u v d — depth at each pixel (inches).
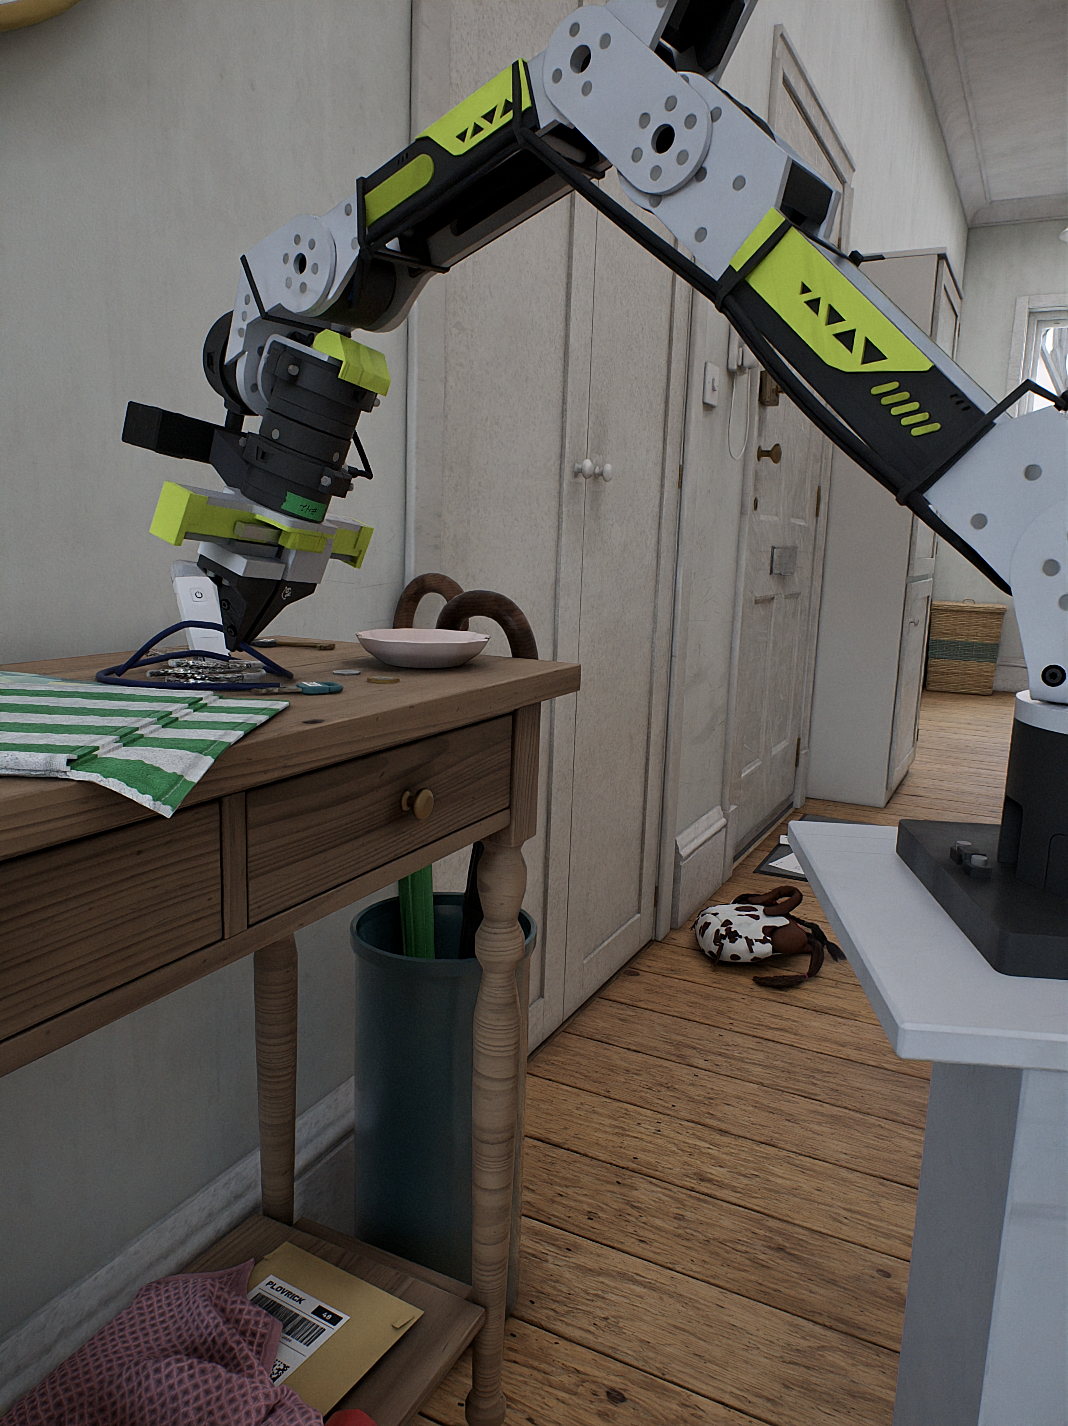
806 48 105.75
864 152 136.61
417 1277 39.88
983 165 224.45
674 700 88.90
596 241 66.52
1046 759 14.99
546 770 69.27
